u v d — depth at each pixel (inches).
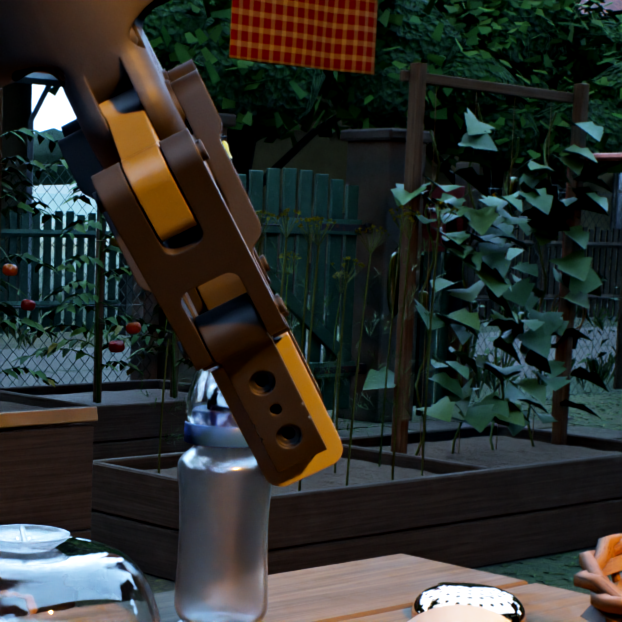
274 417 16.16
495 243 209.77
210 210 14.27
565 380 219.59
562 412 227.89
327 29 135.18
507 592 43.60
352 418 185.81
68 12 14.67
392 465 190.65
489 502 192.71
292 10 132.09
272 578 48.55
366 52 138.05
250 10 129.33
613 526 209.86
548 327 218.02
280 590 46.95
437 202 190.15
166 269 14.58
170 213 14.23
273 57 131.49
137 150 14.30
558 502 201.54
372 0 137.89
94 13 14.67
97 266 268.30
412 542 184.59
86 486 156.26
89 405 252.85
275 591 46.80
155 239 14.37
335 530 176.08
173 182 14.05
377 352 336.59
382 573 49.64
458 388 208.72
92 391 288.67
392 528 182.07
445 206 202.45
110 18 14.70
